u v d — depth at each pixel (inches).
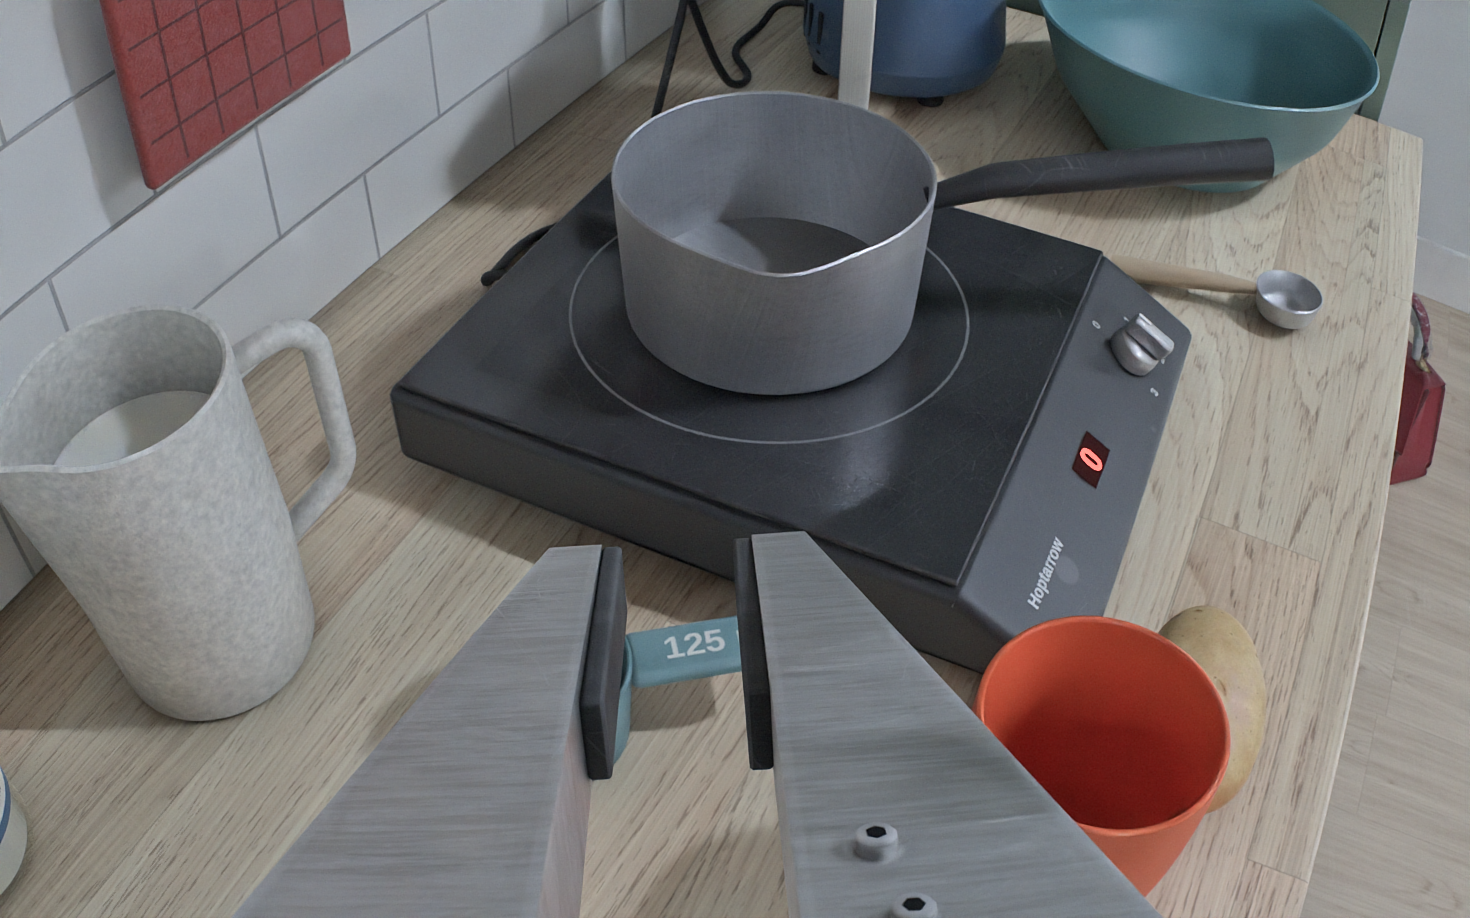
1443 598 70.03
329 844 3.14
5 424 17.89
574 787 3.75
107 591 18.68
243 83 23.06
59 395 19.40
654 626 23.21
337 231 29.15
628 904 19.32
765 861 19.90
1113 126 32.66
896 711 3.70
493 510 25.17
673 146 25.95
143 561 18.27
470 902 2.90
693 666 20.39
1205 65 37.10
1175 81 37.37
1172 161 23.31
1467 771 61.36
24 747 20.79
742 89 37.29
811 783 3.35
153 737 21.15
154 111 21.23
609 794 20.73
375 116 28.86
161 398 20.76
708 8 41.41
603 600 4.71
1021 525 22.49
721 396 24.15
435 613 23.32
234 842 19.78
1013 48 39.83
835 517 22.01
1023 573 21.94
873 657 4.05
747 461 22.94
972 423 23.72
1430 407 73.11
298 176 27.19
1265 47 36.12
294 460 26.09
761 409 23.91
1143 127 31.65
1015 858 2.94
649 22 38.89
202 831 19.88
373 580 23.85
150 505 17.70
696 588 23.85
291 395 27.53
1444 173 85.05
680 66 38.33
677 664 20.39
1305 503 25.56
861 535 21.73
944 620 21.45
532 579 4.87
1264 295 30.24
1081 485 23.74
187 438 17.61
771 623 4.35
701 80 37.68
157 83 21.02
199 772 20.70
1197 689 16.76
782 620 4.37
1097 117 33.07
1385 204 34.21
